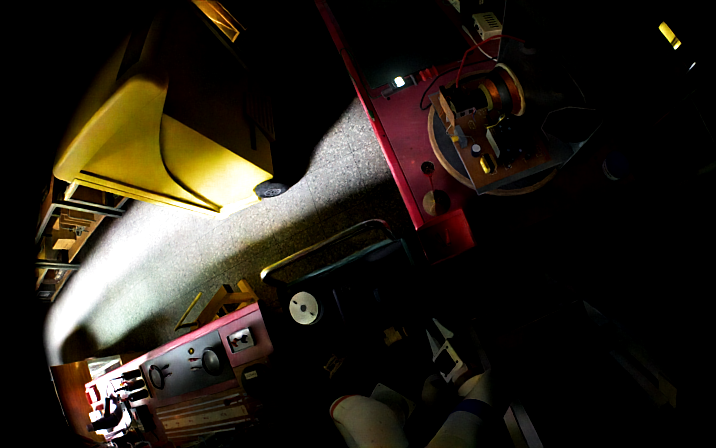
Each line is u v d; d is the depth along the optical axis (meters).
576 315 0.966
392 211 1.731
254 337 0.916
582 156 0.702
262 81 1.652
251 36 1.970
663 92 0.429
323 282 0.955
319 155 1.810
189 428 0.944
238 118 1.360
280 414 0.872
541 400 0.887
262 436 0.906
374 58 0.931
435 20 0.903
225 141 1.187
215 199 1.638
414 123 0.911
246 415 0.899
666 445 0.378
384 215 1.737
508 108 0.632
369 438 0.466
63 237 1.873
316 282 0.958
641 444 0.434
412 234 1.710
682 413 0.425
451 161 0.855
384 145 0.923
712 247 0.525
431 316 0.904
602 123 0.485
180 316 1.951
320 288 0.956
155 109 0.729
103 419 0.970
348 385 0.934
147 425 0.952
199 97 1.032
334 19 0.975
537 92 0.567
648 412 0.514
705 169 0.442
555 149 0.798
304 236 1.805
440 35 0.899
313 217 1.800
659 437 0.414
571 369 0.763
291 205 1.826
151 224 2.039
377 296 0.869
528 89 0.577
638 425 0.497
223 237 1.900
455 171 0.854
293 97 1.861
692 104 0.414
